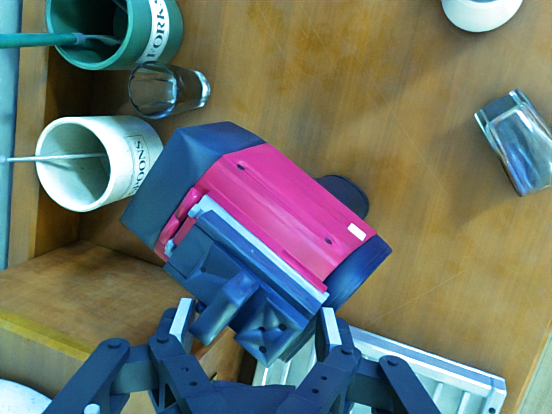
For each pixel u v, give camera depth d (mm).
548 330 435
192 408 167
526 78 397
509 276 433
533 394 1326
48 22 420
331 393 184
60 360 365
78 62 420
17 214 496
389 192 449
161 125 505
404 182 444
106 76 512
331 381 191
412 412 185
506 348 447
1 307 411
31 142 472
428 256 451
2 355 383
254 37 457
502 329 445
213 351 432
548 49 389
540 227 417
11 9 463
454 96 416
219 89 478
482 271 439
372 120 441
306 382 189
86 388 184
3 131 493
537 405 1329
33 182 482
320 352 244
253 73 465
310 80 450
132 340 404
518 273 430
